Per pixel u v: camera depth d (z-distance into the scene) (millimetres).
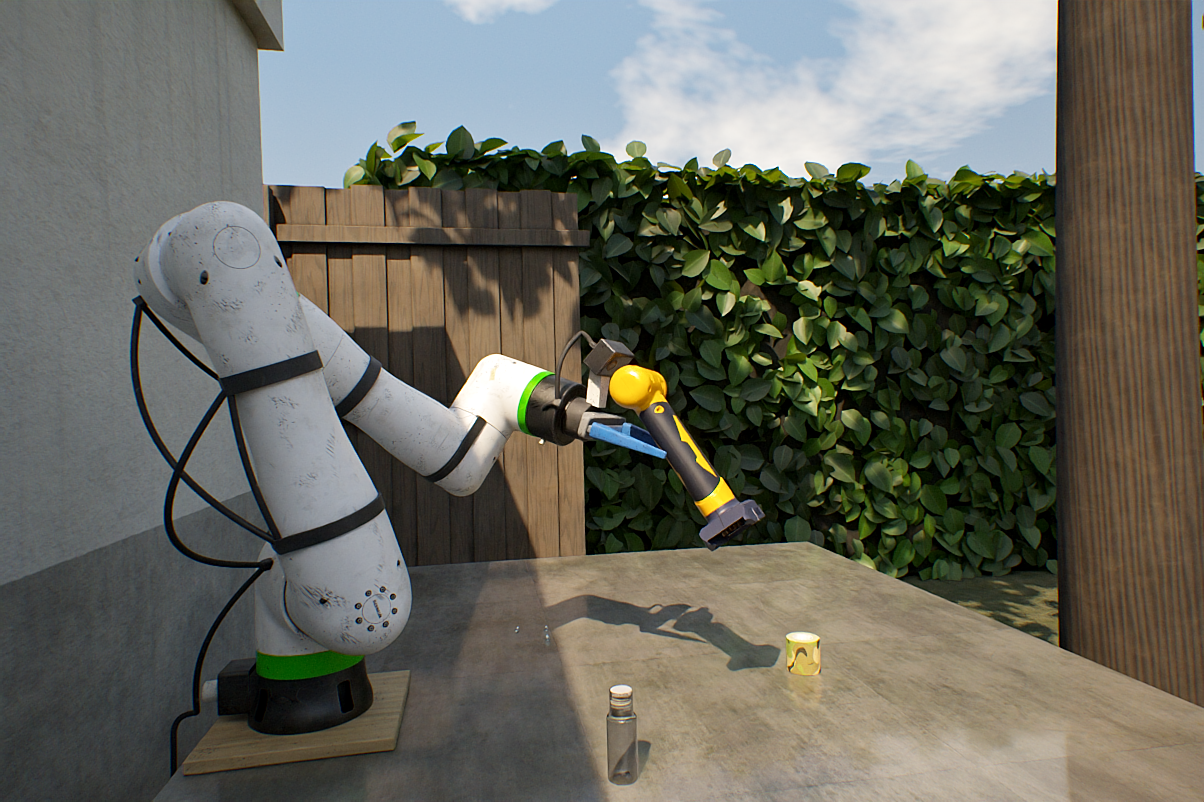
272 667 967
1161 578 1305
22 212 1113
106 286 1346
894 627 1375
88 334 1281
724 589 1664
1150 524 1310
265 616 970
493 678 1166
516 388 1135
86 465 1265
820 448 4668
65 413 1207
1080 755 892
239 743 934
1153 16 1316
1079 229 1384
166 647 1559
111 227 1371
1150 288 1309
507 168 4265
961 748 911
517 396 1131
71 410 1224
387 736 938
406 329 3266
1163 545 1307
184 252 755
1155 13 1317
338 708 978
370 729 959
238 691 985
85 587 1256
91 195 1306
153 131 1559
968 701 1046
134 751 1419
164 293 829
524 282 3342
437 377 3276
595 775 861
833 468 4637
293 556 813
